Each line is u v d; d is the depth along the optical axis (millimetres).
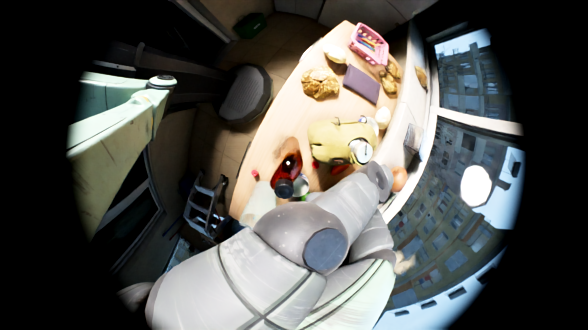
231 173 1315
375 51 225
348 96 333
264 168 414
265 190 448
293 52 858
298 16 543
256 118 1109
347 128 207
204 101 536
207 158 1235
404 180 197
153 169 356
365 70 289
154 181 355
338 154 201
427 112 173
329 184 446
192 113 916
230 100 793
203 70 315
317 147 216
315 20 585
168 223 515
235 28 390
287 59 892
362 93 314
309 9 332
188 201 843
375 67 276
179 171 993
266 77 777
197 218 950
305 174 427
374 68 279
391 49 300
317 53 275
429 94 131
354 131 199
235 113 837
